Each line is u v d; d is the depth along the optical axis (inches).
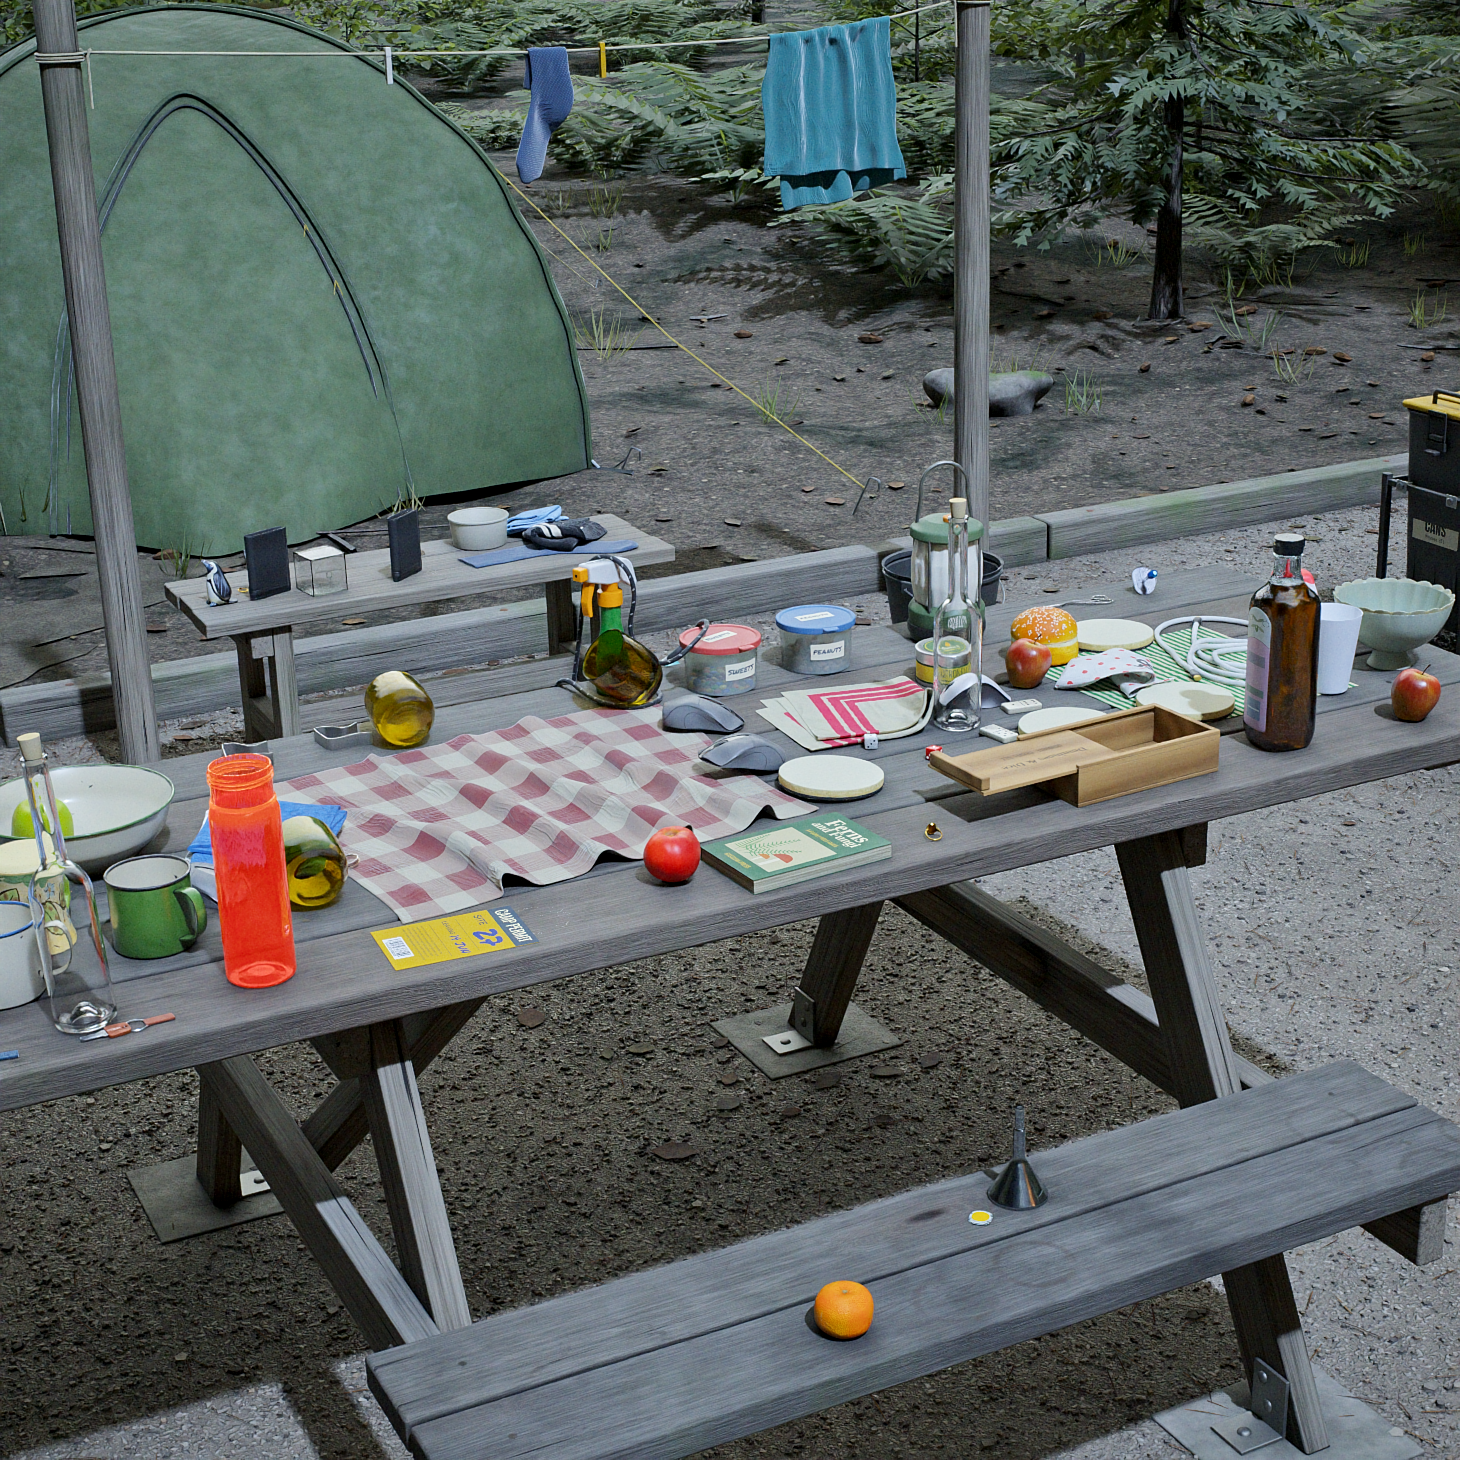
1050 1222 96.93
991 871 103.34
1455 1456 108.31
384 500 267.65
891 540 244.00
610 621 121.83
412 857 103.41
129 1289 124.89
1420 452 214.30
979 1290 92.15
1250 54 322.92
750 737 111.57
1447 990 153.12
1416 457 214.92
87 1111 143.40
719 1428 85.45
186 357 264.82
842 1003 145.93
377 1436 112.42
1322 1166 100.01
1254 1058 145.34
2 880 93.79
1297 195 341.59
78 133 177.16
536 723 118.25
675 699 118.11
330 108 283.02
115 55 285.71
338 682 217.50
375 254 276.36
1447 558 214.06
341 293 273.94
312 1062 148.43
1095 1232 95.79
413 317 275.43
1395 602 125.50
